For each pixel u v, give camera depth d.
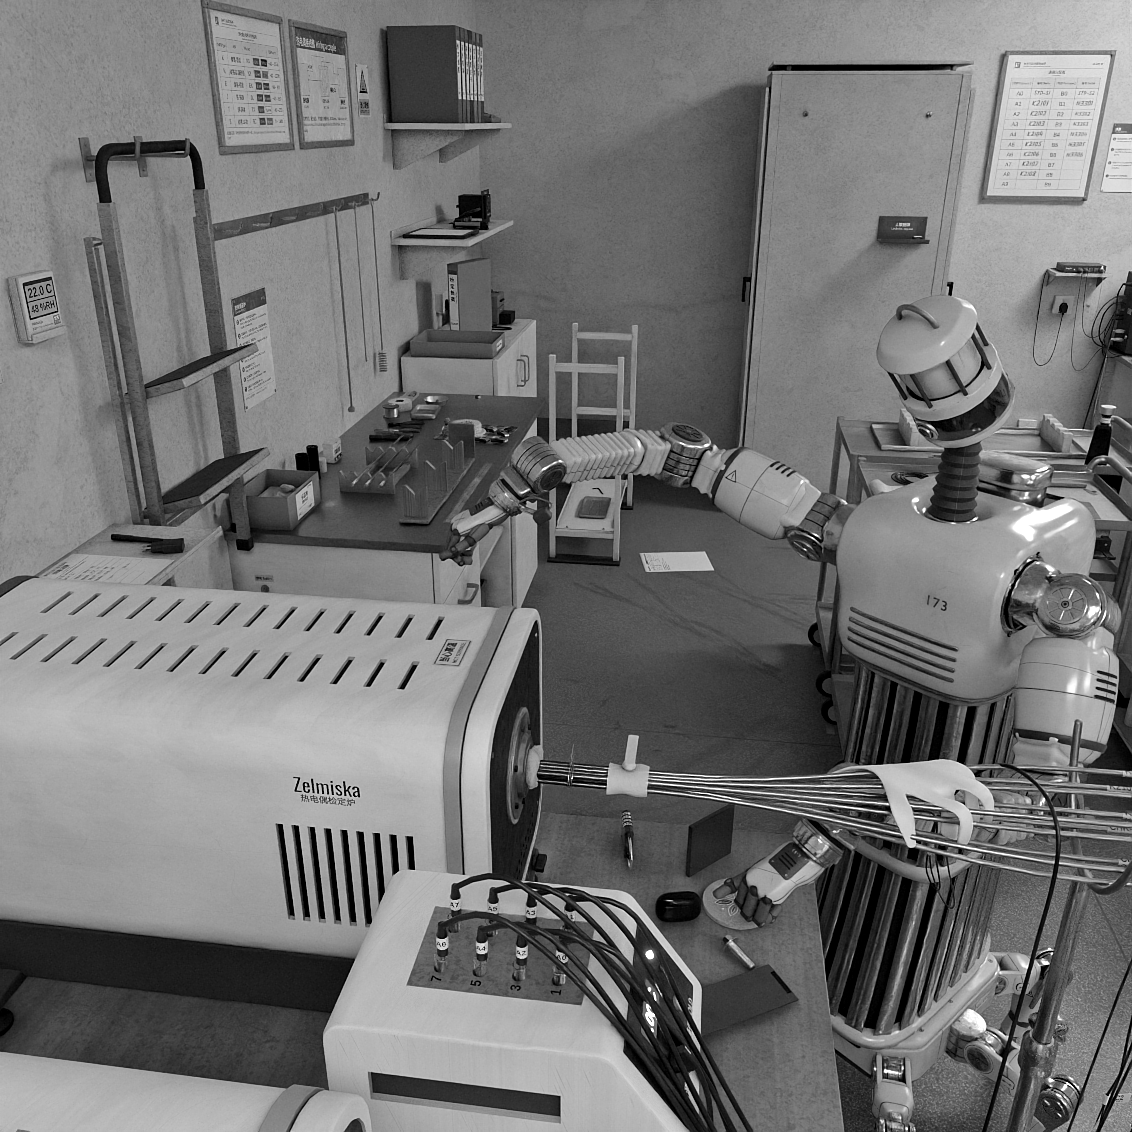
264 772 1.016
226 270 2.566
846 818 1.136
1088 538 1.597
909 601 1.556
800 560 4.508
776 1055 1.190
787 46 4.784
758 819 2.838
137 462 2.215
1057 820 1.038
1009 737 1.701
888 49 4.732
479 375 3.993
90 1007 1.250
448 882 0.916
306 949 1.112
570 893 0.817
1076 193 4.845
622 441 1.721
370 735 1.002
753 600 4.131
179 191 2.320
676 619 3.971
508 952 0.841
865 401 4.725
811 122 4.296
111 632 1.162
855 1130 1.965
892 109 4.235
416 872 0.928
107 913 1.124
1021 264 5.017
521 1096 0.783
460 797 0.996
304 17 2.944
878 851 1.751
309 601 1.239
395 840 1.033
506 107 5.060
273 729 1.014
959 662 1.526
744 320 5.307
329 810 1.023
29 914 1.144
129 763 1.035
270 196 2.792
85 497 2.035
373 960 0.831
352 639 1.149
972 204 4.941
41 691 1.056
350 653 1.119
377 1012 0.782
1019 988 2.006
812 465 4.880
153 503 2.142
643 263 5.264
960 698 1.560
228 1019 1.234
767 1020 1.236
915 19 4.670
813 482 4.912
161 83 2.219
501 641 1.143
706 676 3.566
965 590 1.481
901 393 1.471
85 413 2.019
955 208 4.352
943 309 1.390
